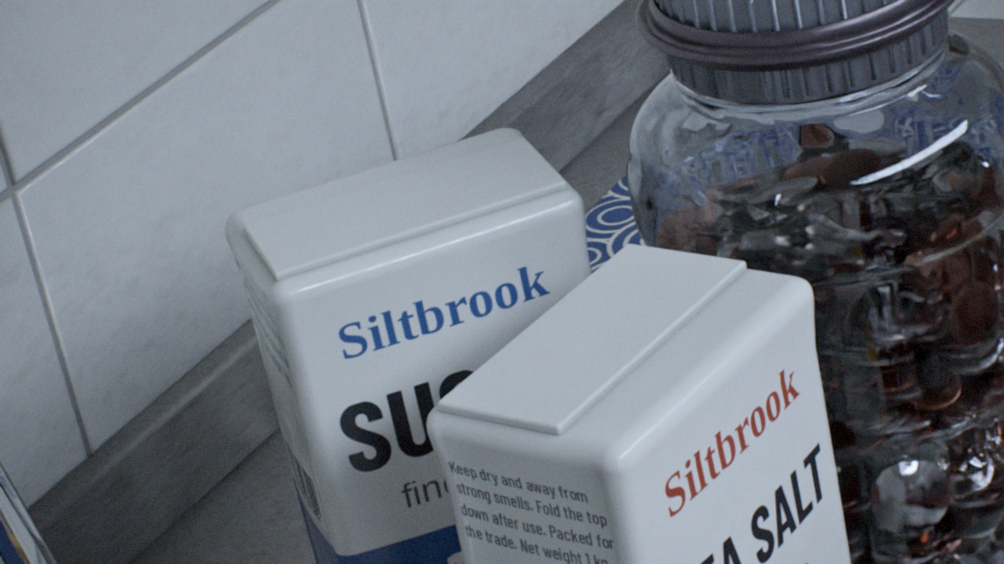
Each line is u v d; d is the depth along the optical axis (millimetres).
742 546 756
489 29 1185
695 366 736
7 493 559
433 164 874
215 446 1029
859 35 805
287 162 1077
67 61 968
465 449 737
